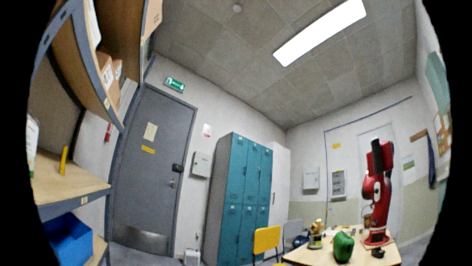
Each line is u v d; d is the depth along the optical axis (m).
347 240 0.374
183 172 1.783
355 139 1.950
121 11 0.324
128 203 1.191
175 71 2.036
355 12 0.810
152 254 1.158
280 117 3.162
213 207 1.735
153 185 1.482
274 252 1.855
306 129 3.085
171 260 1.233
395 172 1.045
